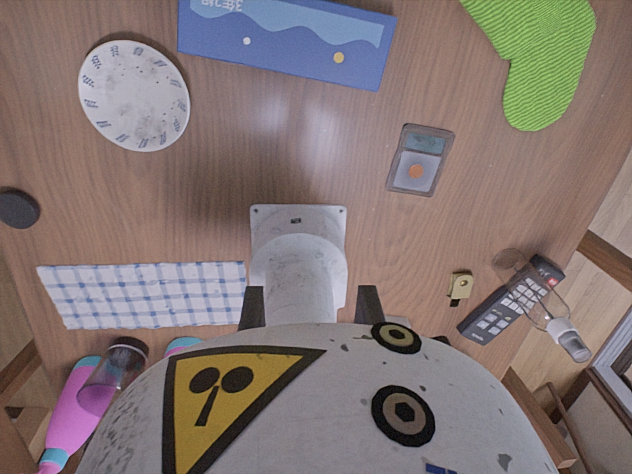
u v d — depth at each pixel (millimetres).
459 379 54
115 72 408
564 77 438
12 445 676
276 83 431
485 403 52
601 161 502
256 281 481
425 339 61
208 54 386
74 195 488
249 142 465
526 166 500
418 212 528
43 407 1788
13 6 377
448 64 430
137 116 433
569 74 436
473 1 380
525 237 560
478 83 442
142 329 615
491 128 471
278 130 459
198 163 475
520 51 416
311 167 486
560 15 392
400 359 53
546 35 408
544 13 386
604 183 520
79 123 442
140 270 551
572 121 471
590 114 468
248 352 53
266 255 462
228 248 543
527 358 1778
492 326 624
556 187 519
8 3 375
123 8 384
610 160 502
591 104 461
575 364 1824
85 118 439
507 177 507
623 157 500
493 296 607
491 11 386
